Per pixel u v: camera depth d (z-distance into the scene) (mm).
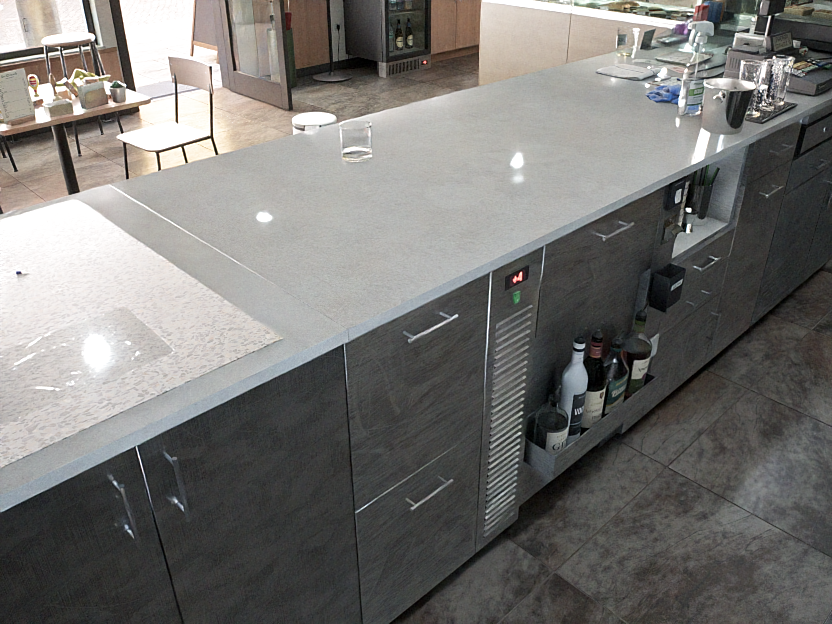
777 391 2733
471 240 1543
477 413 1701
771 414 2617
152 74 7166
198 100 6305
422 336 1392
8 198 4422
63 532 1033
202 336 1225
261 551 1349
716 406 2660
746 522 2180
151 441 1083
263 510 1311
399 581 1739
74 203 1726
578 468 2389
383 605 1729
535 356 1850
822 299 3323
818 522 2175
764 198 2510
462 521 1845
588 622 1893
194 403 1075
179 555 1208
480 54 5348
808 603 1930
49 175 4756
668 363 2440
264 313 1292
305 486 1368
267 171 1905
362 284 1381
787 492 2284
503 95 2544
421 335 1389
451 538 1838
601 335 1908
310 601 1516
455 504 1788
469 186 1807
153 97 6380
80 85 3520
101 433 1015
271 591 1413
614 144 2084
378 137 2144
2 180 4689
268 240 1548
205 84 3952
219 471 1202
